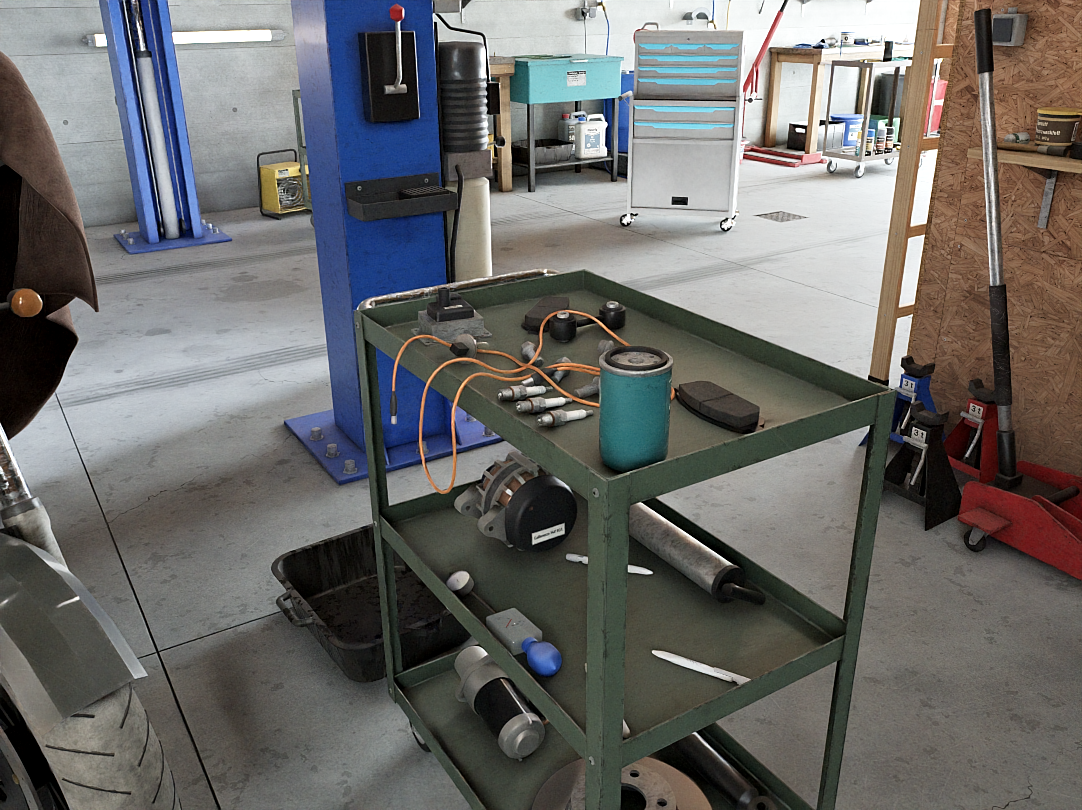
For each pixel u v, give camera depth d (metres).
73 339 1.883
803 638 1.286
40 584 1.193
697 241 5.325
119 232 5.691
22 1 5.293
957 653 1.989
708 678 1.213
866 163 7.685
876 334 3.272
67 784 1.135
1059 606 2.137
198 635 2.074
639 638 1.290
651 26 7.529
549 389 1.206
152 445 2.962
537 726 1.534
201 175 6.101
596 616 0.984
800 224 5.688
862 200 6.322
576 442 1.071
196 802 1.642
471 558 1.478
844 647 1.238
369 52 2.408
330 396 3.310
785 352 1.247
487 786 1.496
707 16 7.610
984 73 2.210
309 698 1.883
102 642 1.172
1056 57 2.360
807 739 1.765
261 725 1.815
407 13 2.482
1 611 1.152
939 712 1.827
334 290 2.772
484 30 6.797
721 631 1.302
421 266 2.746
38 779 1.306
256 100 6.127
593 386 1.187
